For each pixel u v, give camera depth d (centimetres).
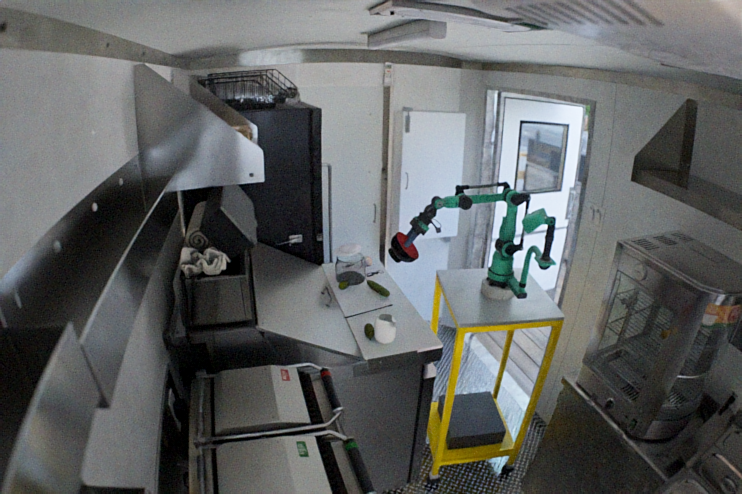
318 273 181.9
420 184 259.9
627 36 41.9
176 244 147.5
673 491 74.3
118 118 77.9
